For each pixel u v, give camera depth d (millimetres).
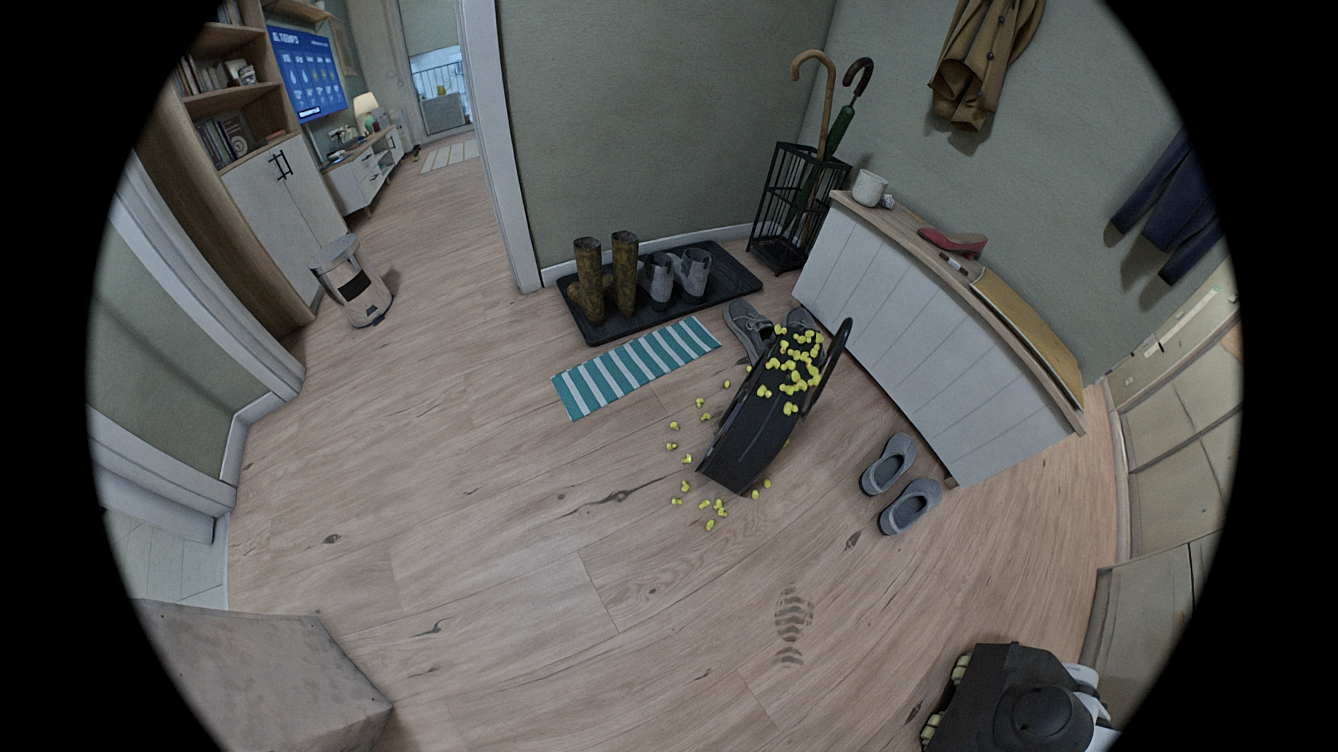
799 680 418
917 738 285
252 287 564
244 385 476
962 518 622
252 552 338
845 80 472
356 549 460
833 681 410
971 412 567
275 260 605
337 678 237
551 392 776
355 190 1196
